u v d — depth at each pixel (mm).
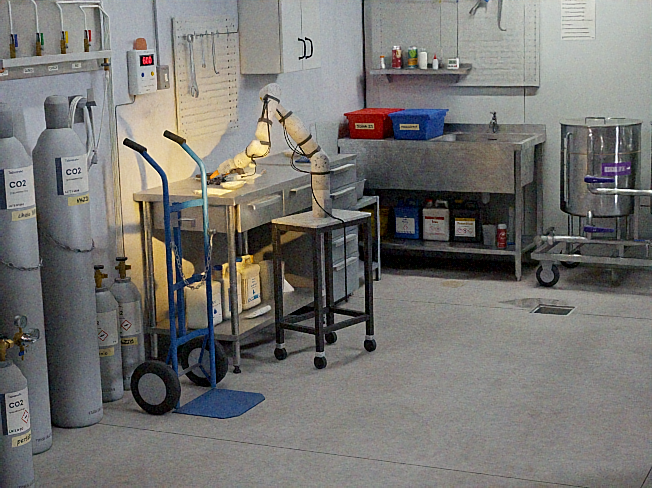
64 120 5452
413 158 8379
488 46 8614
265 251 7541
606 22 8291
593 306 7540
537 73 8508
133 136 6406
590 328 7051
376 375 6292
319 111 8423
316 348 6407
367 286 6644
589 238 7903
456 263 8856
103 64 5961
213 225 6338
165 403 5738
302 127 6420
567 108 8500
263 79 7667
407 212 8676
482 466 5040
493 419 5592
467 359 6522
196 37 6854
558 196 8635
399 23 8844
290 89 8010
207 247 5980
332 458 5175
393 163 8444
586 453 5149
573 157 7941
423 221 8648
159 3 6563
